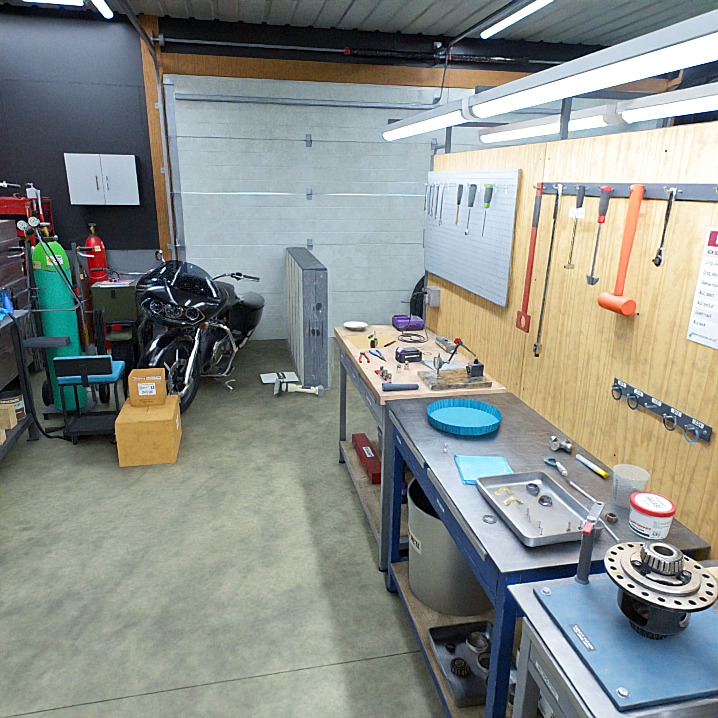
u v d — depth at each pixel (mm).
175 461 3713
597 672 1047
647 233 1607
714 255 1385
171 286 3985
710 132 1384
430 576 2207
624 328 1721
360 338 3260
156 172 5845
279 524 3063
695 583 1069
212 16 5451
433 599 2232
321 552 2839
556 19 5401
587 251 1884
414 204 6421
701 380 1444
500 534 1468
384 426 2479
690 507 1502
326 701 2035
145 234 6036
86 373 3710
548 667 1183
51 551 2825
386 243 6488
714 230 1382
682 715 952
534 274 2225
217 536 2955
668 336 1547
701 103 1763
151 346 4066
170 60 5578
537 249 2195
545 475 1705
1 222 4671
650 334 1614
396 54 5890
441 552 2141
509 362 2469
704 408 1440
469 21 5491
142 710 1995
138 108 5679
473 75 6183
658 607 1035
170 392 4211
